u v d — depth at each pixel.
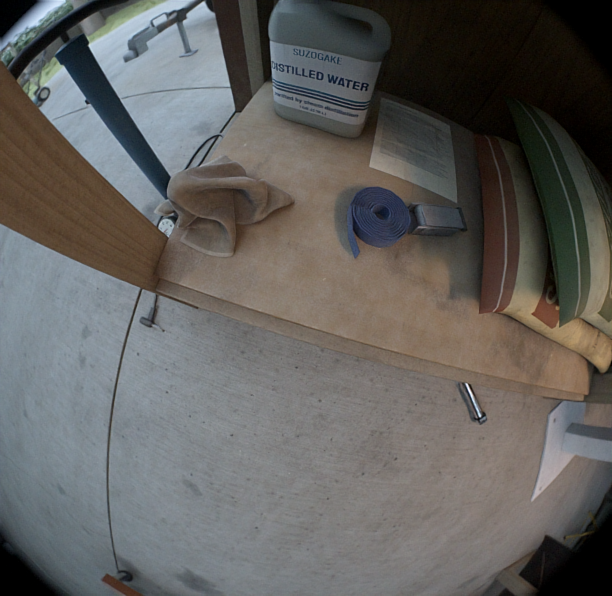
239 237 0.339
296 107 0.346
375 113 0.399
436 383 0.504
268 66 0.396
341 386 0.507
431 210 0.321
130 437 0.469
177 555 0.378
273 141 0.376
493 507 0.398
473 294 0.324
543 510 0.330
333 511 0.438
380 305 0.321
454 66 0.290
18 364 0.484
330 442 0.480
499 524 0.367
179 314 0.535
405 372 0.511
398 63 0.354
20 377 0.474
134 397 0.492
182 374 0.508
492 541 0.343
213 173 0.298
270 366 0.515
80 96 0.817
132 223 0.250
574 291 0.136
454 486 0.438
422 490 0.443
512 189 0.258
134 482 0.438
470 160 0.383
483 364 0.302
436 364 0.322
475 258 0.337
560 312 0.150
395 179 0.362
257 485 0.455
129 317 0.532
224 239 0.327
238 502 0.443
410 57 0.324
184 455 0.467
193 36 0.890
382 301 0.322
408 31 0.256
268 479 0.460
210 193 0.301
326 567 0.385
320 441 0.481
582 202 0.123
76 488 0.403
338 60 0.226
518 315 0.248
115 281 0.551
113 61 0.917
